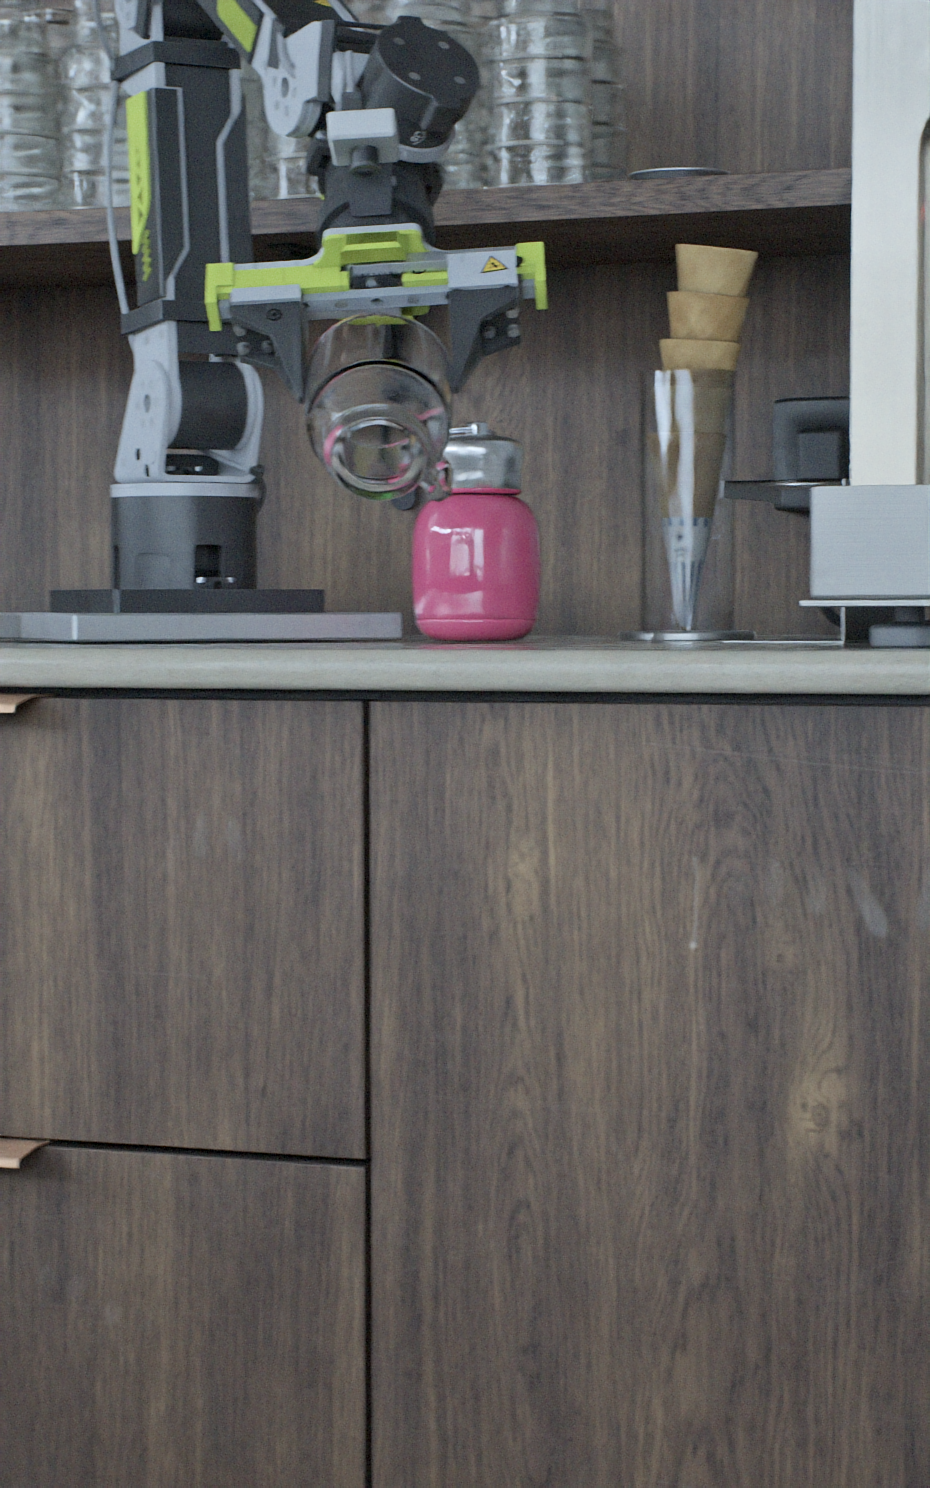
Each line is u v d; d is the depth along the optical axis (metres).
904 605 1.674
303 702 1.738
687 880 1.662
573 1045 1.689
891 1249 1.631
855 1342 1.640
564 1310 1.698
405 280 1.761
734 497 1.945
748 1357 1.661
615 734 1.673
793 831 1.640
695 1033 1.664
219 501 2.042
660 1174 1.675
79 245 2.306
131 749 1.778
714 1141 1.663
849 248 2.338
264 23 1.887
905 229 1.768
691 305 2.050
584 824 1.682
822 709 1.631
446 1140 1.718
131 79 2.064
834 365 2.381
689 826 1.660
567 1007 1.690
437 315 2.496
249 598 2.027
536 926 1.694
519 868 1.696
